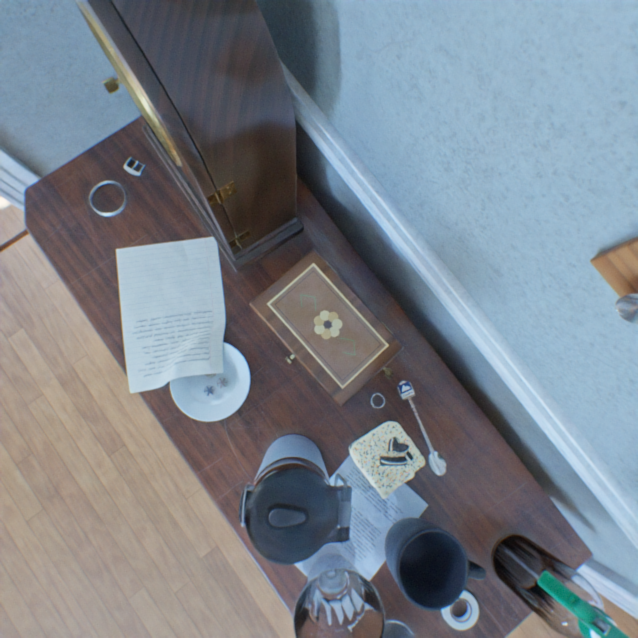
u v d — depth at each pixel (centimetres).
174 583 128.3
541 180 30.4
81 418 134.6
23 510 129.7
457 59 30.0
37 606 125.8
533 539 61.5
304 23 44.0
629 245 26.2
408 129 40.1
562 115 25.8
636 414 37.7
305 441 55.8
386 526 61.0
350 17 37.1
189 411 60.4
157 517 131.0
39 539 128.7
